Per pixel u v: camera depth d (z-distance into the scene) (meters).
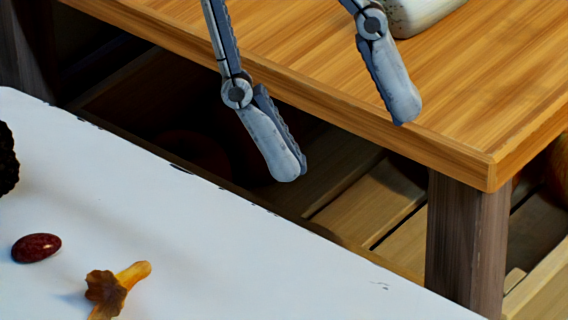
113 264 0.867
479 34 0.970
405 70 0.627
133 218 0.897
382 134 0.918
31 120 0.970
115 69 1.246
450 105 0.914
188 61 1.284
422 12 0.951
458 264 0.945
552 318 1.056
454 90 0.925
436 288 0.967
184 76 1.288
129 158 0.939
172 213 0.899
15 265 0.868
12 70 1.140
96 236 0.885
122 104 1.238
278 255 0.870
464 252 0.937
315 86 0.935
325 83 0.933
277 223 0.891
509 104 0.913
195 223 0.892
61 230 0.890
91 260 0.870
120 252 0.874
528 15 0.985
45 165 0.936
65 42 1.233
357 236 1.251
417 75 0.937
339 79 0.936
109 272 0.828
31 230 0.890
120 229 0.890
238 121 1.265
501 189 0.926
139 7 1.003
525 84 0.928
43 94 1.161
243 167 1.277
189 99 1.304
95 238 0.884
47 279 0.858
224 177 1.230
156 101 1.271
